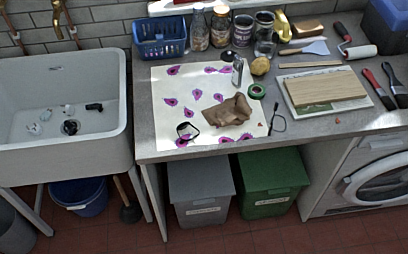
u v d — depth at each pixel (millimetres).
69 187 1947
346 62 1323
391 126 1143
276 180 1582
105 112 1605
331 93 1194
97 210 1891
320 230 1858
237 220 1899
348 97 1185
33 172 1326
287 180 1581
